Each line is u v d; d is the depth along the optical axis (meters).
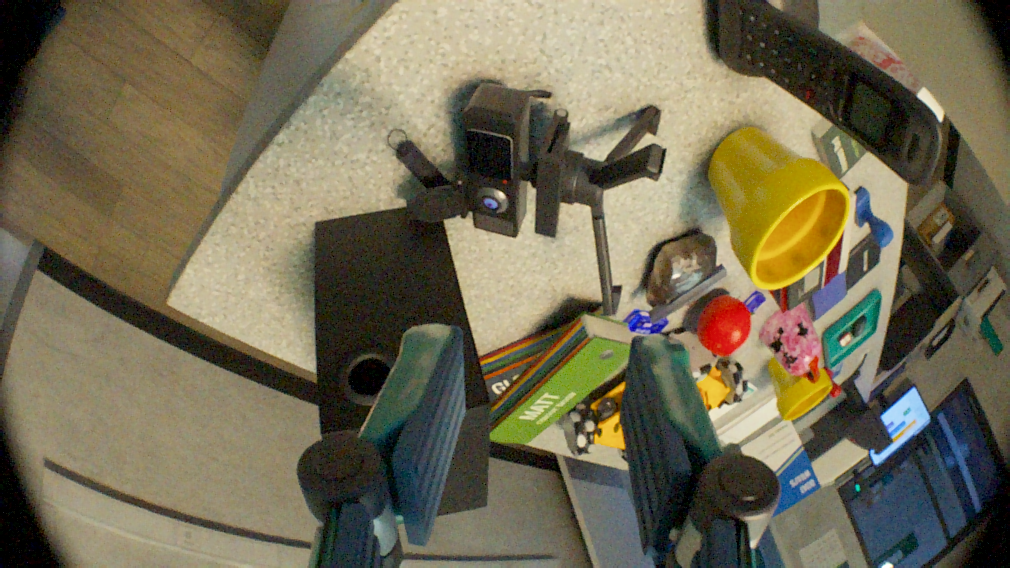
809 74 0.223
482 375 0.248
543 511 2.822
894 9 0.228
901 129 0.177
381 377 0.272
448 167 0.317
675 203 0.400
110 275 1.261
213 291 0.327
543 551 2.554
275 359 1.811
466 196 0.304
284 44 0.548
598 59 0.287
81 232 1.103
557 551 2.658
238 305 0.345
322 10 0.481
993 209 1.826
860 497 5.428
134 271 1.294
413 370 0.097
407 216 0.322
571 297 0.451
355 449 0.074
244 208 0.289
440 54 0.259
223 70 0.994
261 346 0.385
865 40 0.302
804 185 0.285
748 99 0.337
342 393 0.235
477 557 2.120
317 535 0.067
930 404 2.338
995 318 2.122
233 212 0.288
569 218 0.379
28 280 0.936
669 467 0.075
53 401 0.881
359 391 0.276
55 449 0.811
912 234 2.470
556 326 0.471
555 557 2.603
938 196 2.365
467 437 0.257
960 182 2.144
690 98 0.325
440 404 0.093
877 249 0.579
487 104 0.251
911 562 4.531
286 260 0.330
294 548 1.363
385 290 0.280
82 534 0.748
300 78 0.374
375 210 0.324
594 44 0.278
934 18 0.181
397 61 0.254
